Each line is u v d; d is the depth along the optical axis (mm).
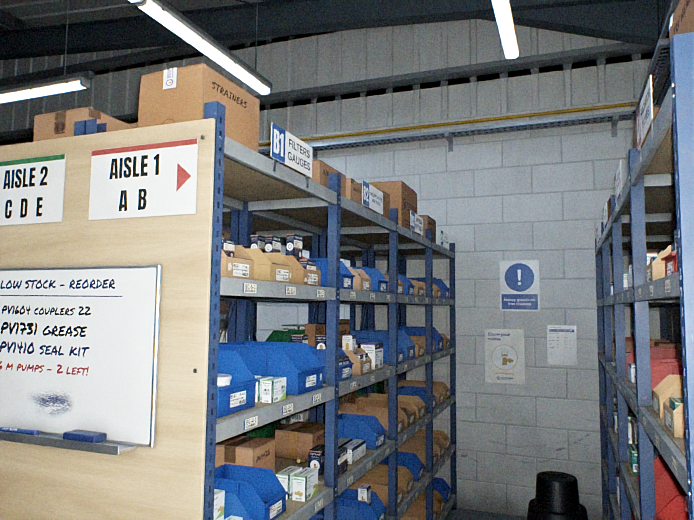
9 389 1637
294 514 1873
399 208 3434
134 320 1494
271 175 1773
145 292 1489
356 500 2756
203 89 1638
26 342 1628
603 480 4072
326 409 2202
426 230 3838
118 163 1571
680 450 1238
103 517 1492
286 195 2265
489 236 4553
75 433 1478
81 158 1627
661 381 1731
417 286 3597
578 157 4358
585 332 4238
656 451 2359
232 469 1982
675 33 1469
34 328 1621
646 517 1781
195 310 1442
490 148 4609
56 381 1575
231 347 2071
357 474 2411
